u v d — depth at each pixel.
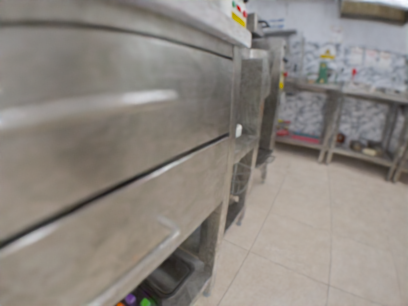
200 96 0.257
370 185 1.363
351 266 0.697
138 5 0.145
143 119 0.187
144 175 0.221
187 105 0.239
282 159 2.017
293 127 2.482
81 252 0.167
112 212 0.187
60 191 0.138
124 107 0.117
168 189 0.255
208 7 0.192
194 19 0.188
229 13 0.459
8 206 0.108
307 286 0.665
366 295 0.541
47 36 0.098
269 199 1.304
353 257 0.741
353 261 0.720
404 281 0.509
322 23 1.683
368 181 1.434
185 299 0.536
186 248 0.774
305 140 1.976
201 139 0.291
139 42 0.155
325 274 0.698
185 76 0.220
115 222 0.193
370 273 0.628
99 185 0.166
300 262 0.787
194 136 0.272
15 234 0.127
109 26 0.132
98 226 0.177
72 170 0.142
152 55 0.172
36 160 0.118
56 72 0.111
